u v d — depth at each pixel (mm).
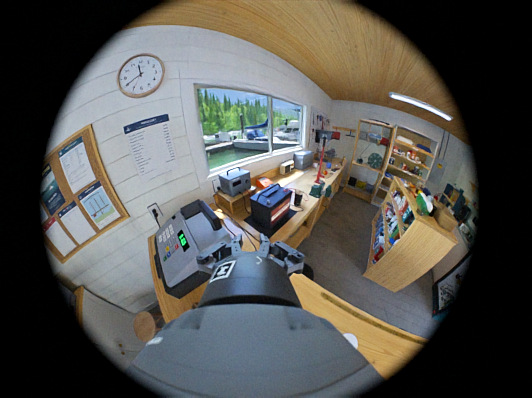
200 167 833
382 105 1342
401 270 635
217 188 997
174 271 361
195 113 636
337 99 2060
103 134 259
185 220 563
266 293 50
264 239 188
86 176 235
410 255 549
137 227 598
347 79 970
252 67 702
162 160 609
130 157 447
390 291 741
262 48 624
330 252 1479
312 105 1619
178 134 623
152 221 684
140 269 656
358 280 1041
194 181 850
